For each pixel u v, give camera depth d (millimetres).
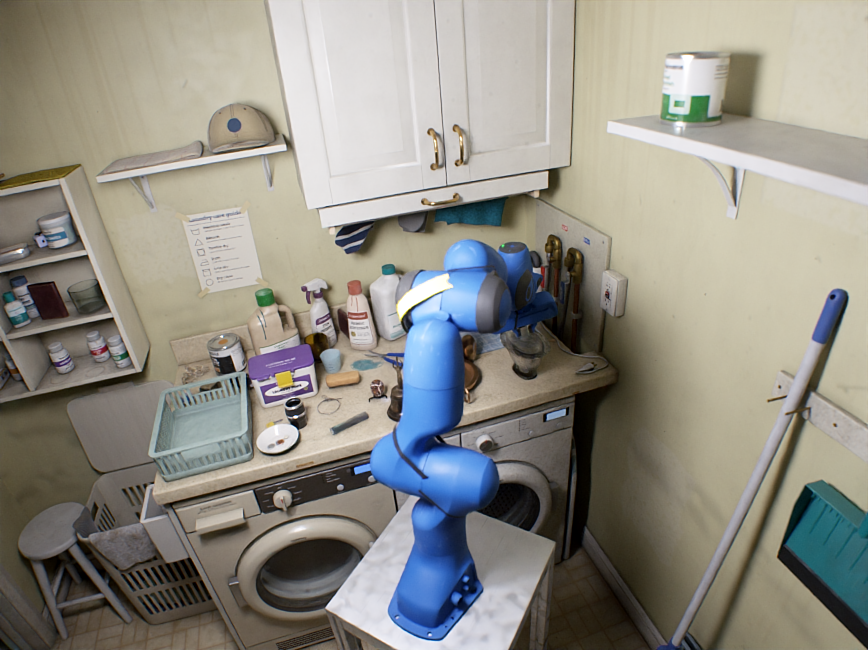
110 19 1337
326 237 1798
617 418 1650
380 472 988
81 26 1323
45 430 1812
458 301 912
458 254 995
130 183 1540
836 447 909
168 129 1505
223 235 1690
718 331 1147
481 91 1405
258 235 1727
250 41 1463
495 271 960
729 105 980
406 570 1089
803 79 820
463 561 1081
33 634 1796
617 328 1543
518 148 1512
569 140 1544
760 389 1062
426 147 1432
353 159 1393
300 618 1654
